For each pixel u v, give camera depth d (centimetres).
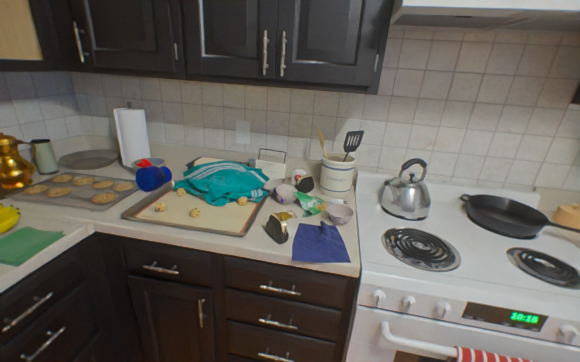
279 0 86.1
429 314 78.5
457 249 91.6
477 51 108.0
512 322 74.1
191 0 90.9
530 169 120.0
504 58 107.1
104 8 97.4
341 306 90.0
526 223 107.2
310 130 132.0
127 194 113.9
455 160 124.5
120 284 108.4
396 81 117.2
